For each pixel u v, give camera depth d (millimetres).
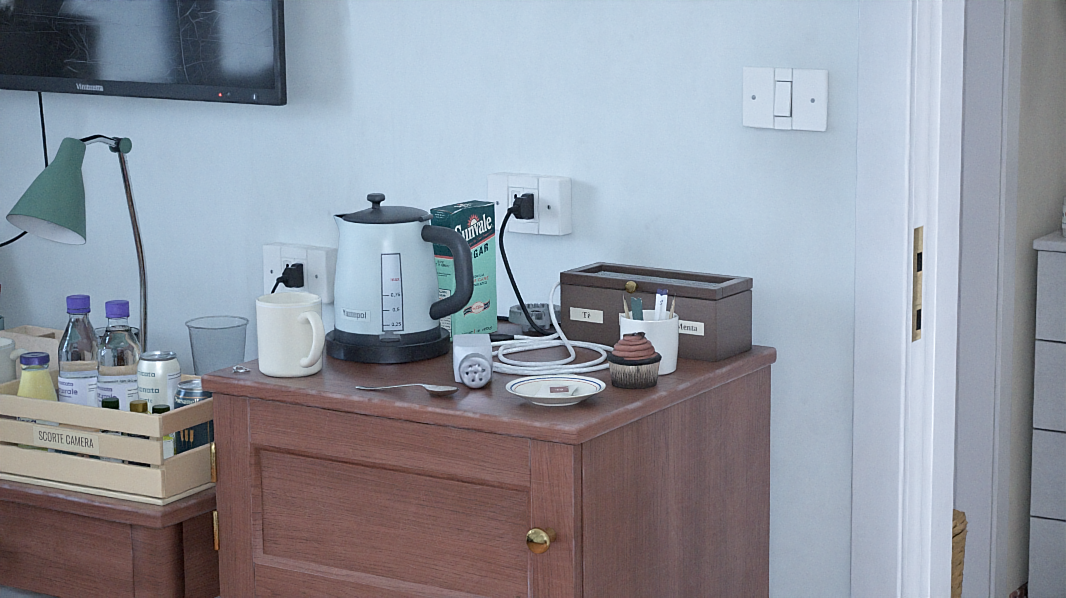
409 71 3269
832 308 2973
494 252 3095
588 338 3018
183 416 2940
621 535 2721
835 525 3022
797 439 3031
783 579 3077
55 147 3660
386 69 3290
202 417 2974
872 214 2909
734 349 2951
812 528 3041
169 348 3599
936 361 2964
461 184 3252
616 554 2715
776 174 2985
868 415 2958
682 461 2832
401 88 3281
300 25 3359
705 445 2880
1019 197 4509
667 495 2808
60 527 3008
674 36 3032
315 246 3401
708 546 2912
